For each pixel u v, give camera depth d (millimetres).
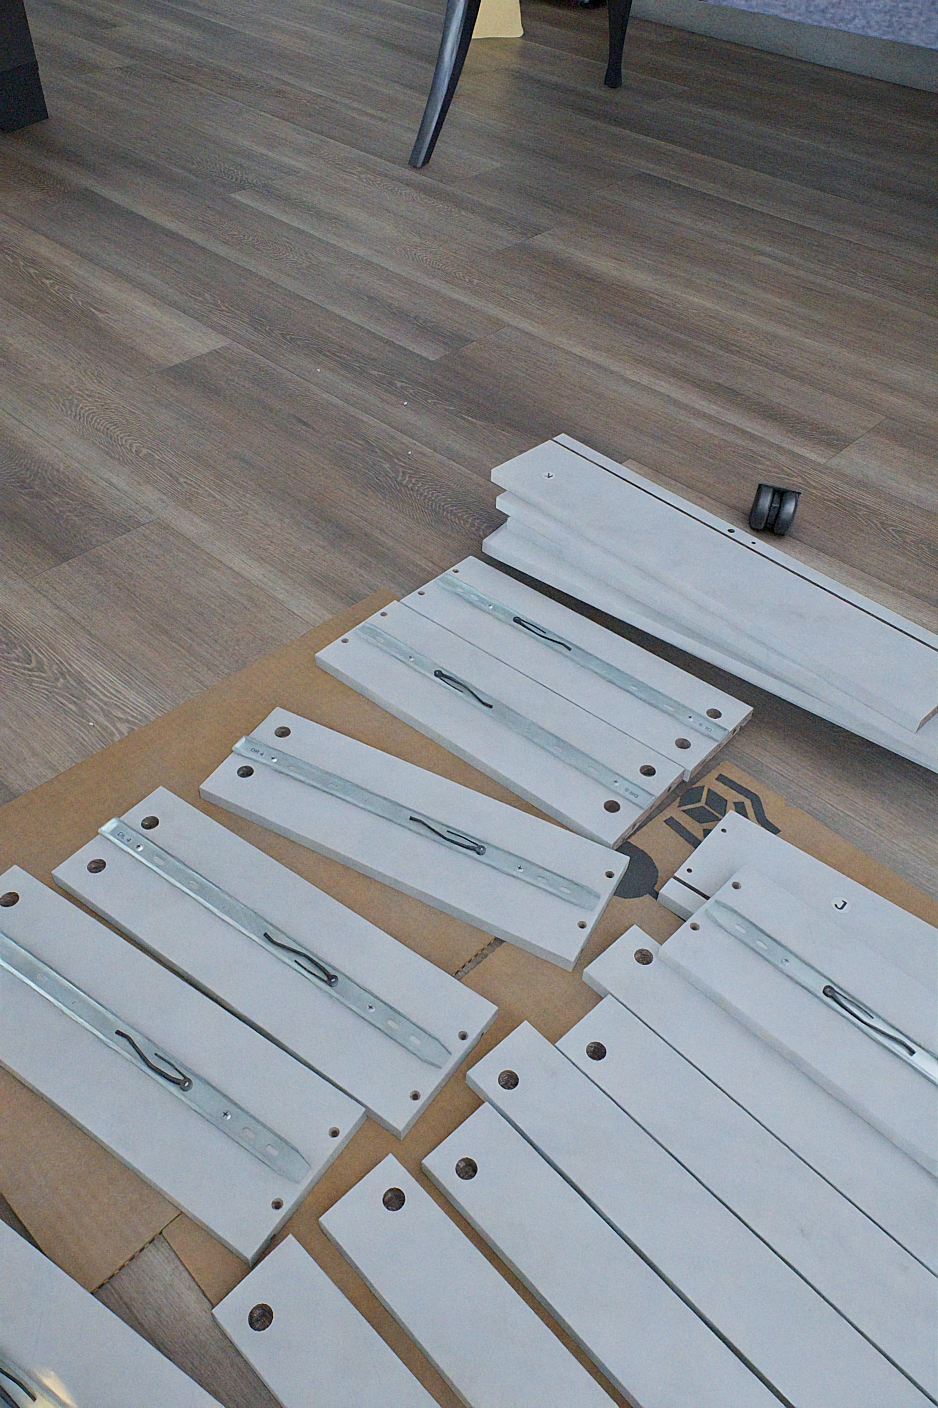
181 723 1025
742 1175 730
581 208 1985
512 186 2048
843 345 1638
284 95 2366
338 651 1083
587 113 2362
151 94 2330
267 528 1258
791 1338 663
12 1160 734
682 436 1438
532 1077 772
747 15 2735
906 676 983
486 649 1093
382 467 1359
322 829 923
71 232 1817
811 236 1928
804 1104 767
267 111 2288
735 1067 784
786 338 1648
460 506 1305
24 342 1546
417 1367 657
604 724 1025
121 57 2499
